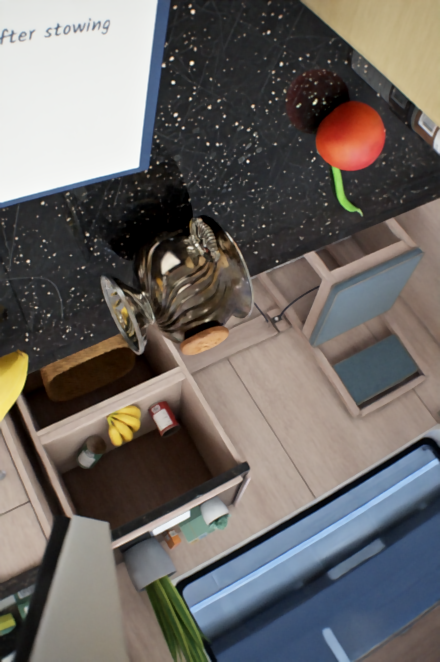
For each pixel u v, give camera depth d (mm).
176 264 422
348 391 2342
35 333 504
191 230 425
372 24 282
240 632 3797
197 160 428
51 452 1898
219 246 443
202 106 384
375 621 3946
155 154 400
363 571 4074
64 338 535
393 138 542
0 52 273
